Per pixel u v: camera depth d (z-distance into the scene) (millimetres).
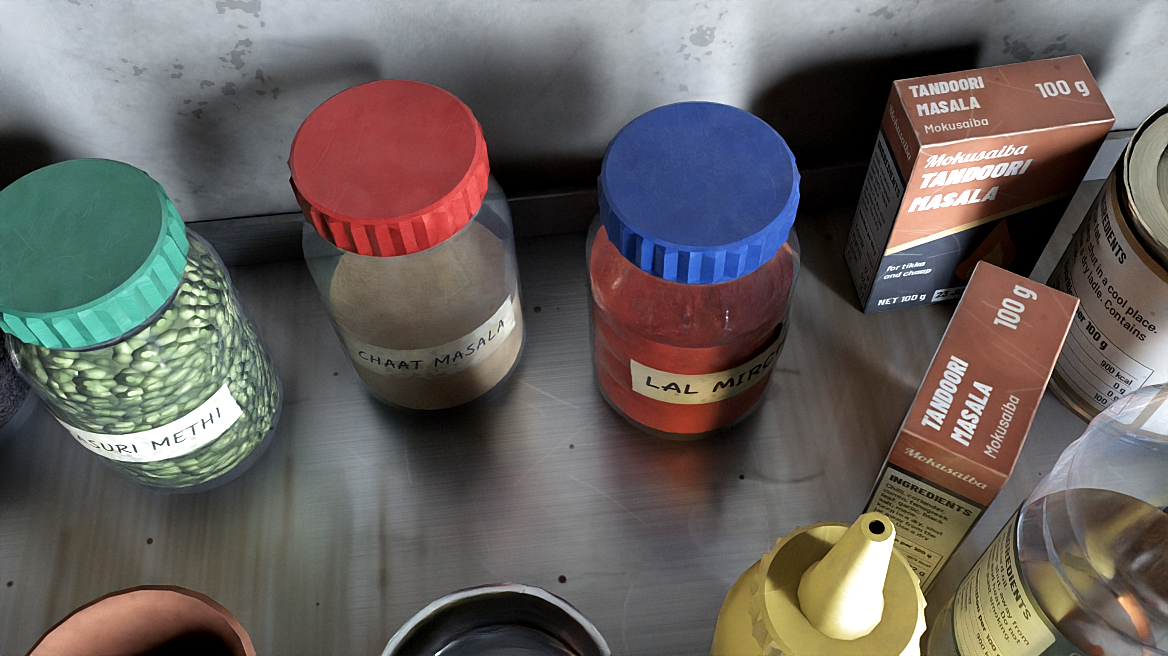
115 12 406
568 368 496
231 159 478
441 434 480
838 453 470
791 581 295
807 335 501
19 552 458
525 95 462
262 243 519
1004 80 425
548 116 474
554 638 429
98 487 472
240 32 419
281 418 487
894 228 451
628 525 455
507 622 431
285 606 442
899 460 363
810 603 287
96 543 459
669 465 469
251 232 511
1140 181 407
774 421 479
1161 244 388
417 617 405
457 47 436
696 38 445
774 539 450
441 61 442
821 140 506
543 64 449
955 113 417
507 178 506
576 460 472
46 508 468
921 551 404
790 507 457
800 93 478
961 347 362
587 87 462
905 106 420
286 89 446
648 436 477
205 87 441
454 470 471
